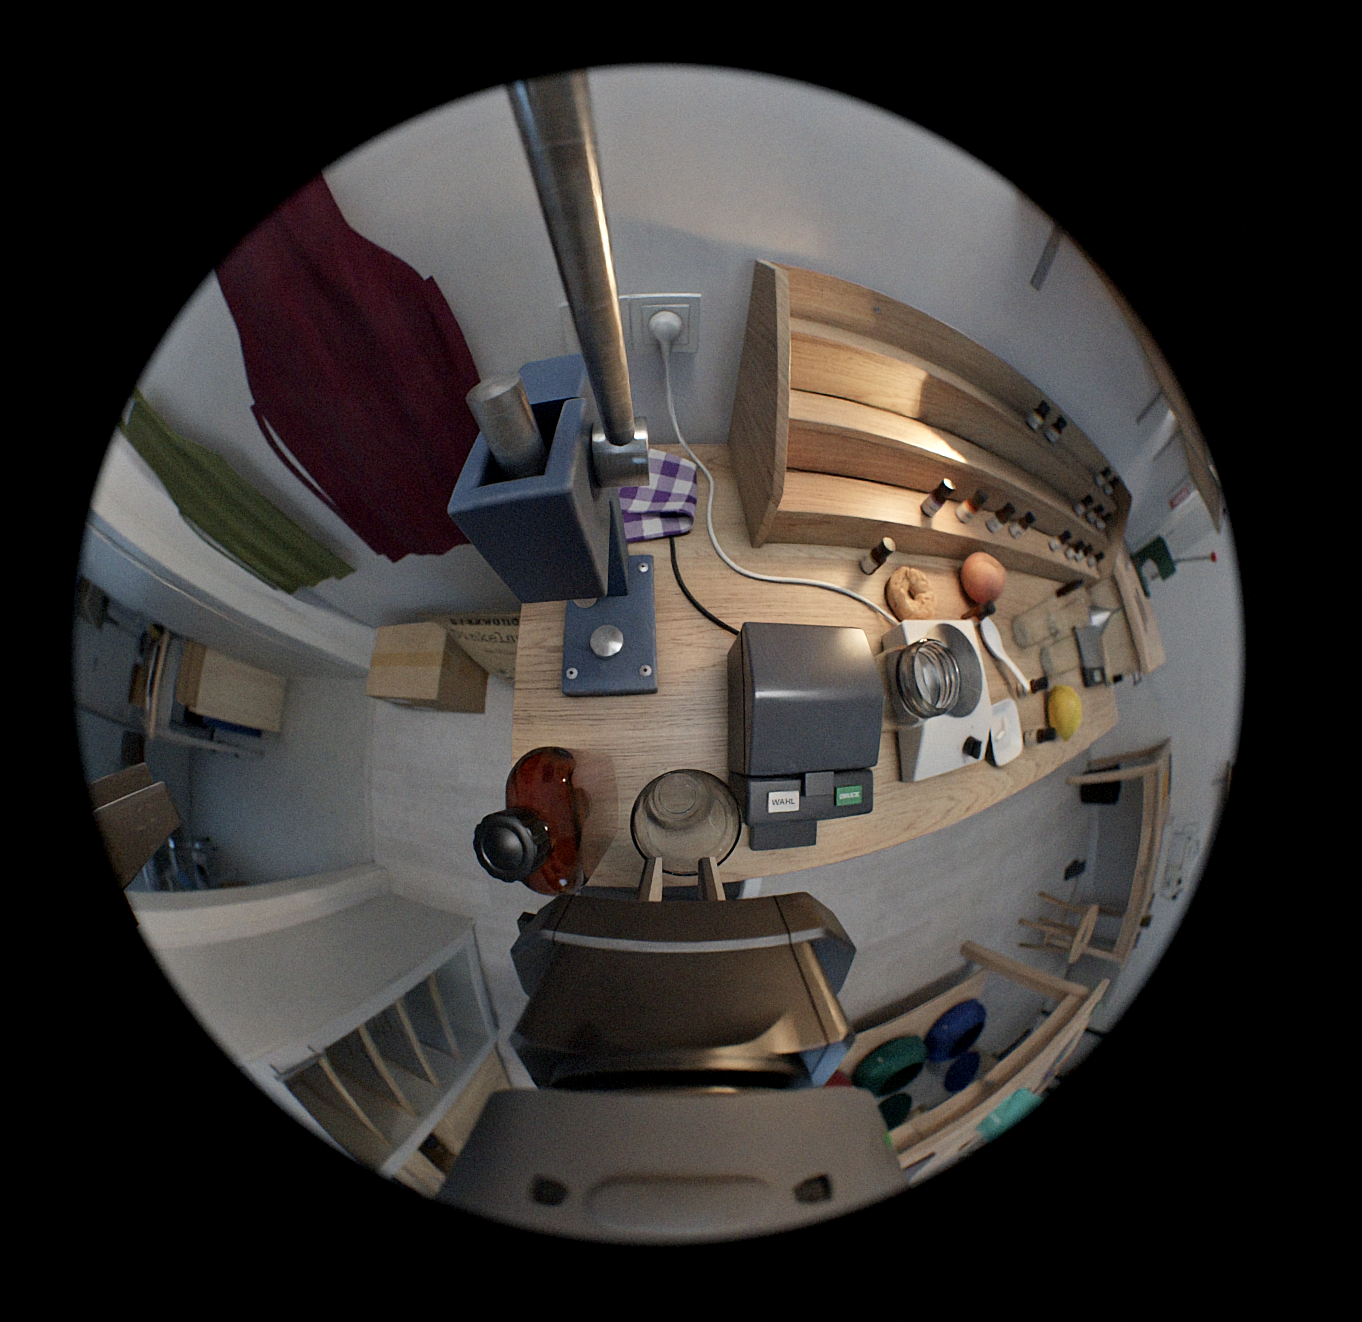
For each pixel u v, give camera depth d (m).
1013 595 0.382
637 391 0.382
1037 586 0.389
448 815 1.006
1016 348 0.146
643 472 0.139
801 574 0.389
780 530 0.377
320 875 0.622
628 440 0.126
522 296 0.219
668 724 0.338
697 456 0.454
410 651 0.884
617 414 0.105
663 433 0.459
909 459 0.306
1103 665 0.307
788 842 0.281
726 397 0.391
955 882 0.840
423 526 0.522
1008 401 0.231
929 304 0.167
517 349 0.290
